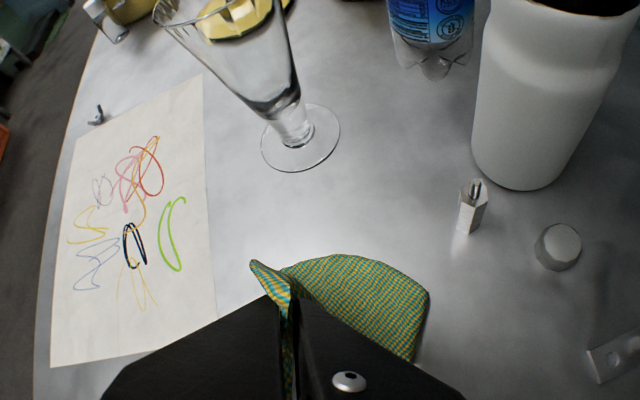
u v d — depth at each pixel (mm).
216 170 318
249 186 299
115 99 430
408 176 262
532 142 178
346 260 245
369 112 297
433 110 281
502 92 165
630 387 158
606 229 202
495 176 229
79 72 2246
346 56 335
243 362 58
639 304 176
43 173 1827
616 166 216
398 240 244
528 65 139
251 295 257
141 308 278
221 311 258
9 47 2469
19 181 1901
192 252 287
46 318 307
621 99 235
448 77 291
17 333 1364
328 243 258
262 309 87
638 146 216
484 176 245
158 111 385
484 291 212
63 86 2246
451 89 285
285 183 290
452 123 271
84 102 459
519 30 129
